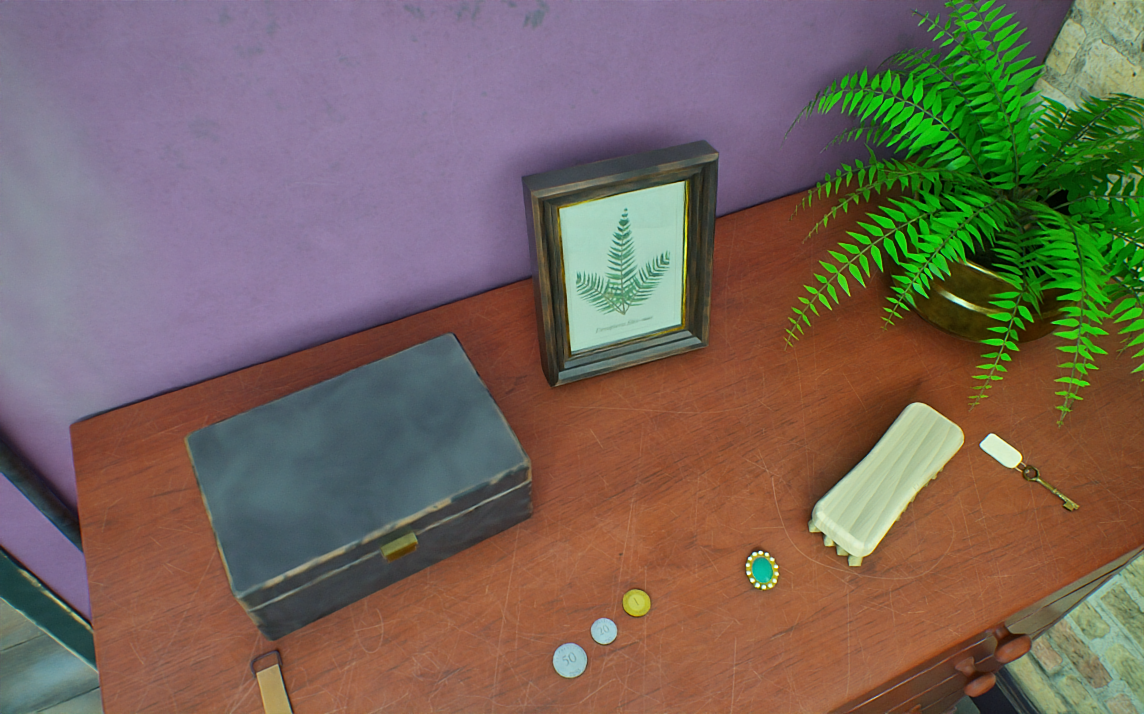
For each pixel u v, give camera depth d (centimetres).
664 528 74.3
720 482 77.3
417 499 65.3
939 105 80.0
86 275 69.8
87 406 80.1
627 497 76.1
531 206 70.1
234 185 69.6
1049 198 87.9
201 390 82.0
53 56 56.6
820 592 71.1
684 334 84.9
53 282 69.0
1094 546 74.4
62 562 95.1
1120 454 80.3
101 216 66.6
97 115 60.7
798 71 88.4
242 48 61.7
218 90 63.2
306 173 71.7
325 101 67.6
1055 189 81.2
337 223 77.0
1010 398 84.0
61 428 80.7
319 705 64.5
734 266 94.1
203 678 65.5
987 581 72.1
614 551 72.9
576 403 82.2
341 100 68.2
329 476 66.3
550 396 82.7
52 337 72.8
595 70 76.9
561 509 75.2
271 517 64.0
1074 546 74.3
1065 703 141.1
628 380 84.1
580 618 69.2
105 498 74.7
